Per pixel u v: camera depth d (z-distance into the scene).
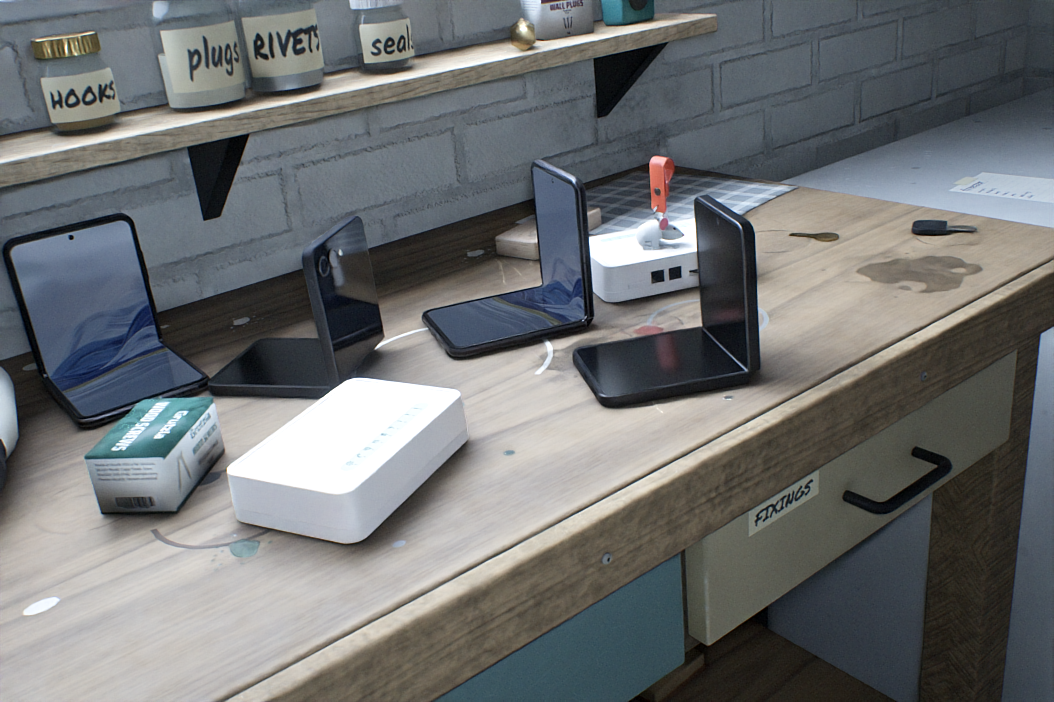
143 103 1.029
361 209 1.213
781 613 1.742
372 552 0.633
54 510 0.719
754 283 0.764
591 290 0.911
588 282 0.906
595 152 1.417
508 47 1.184
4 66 0.945
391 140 1.214
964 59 1.926
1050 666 1.363
